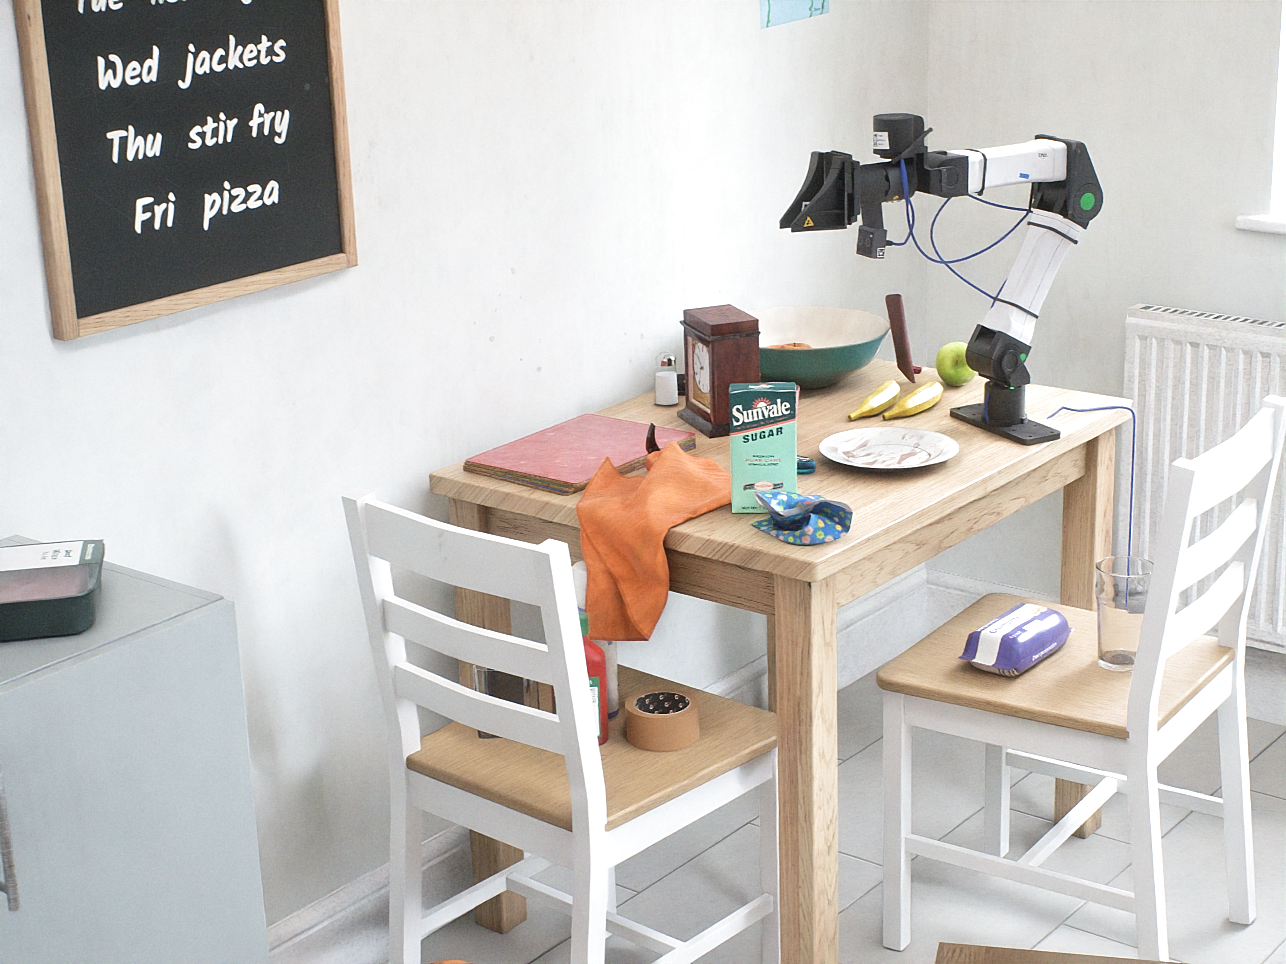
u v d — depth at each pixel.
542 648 2.707
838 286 4.058
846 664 4.280
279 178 2.908
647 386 3.649
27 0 2.545
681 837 3.708
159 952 2.427
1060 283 4.123
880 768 3.940
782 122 3.828
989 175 3.181
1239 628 3.237
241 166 2.853
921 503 3.013
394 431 3.188
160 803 2.391
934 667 3.215
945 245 4.258
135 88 2.698
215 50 2.787
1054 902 3.457
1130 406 3.463
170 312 2.791
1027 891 3.494
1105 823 3.709
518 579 2.668
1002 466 3.163
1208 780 3.853
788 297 3.934
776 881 3.097
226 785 2.464
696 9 3.582
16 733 2.221
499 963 3.332
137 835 2.372
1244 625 3.255
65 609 2.321
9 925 2.255
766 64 3.761
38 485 2.705
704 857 3.637
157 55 2.716
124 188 2.711
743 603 2.950
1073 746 3.057
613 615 3.016
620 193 3.507
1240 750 3.291
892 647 4.411
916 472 3.146
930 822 3.732
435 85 3.134
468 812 2.922
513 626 3.478
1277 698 4.050
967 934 3.371
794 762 2.941
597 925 2.803
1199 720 3.170
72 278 2.672
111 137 2.682
